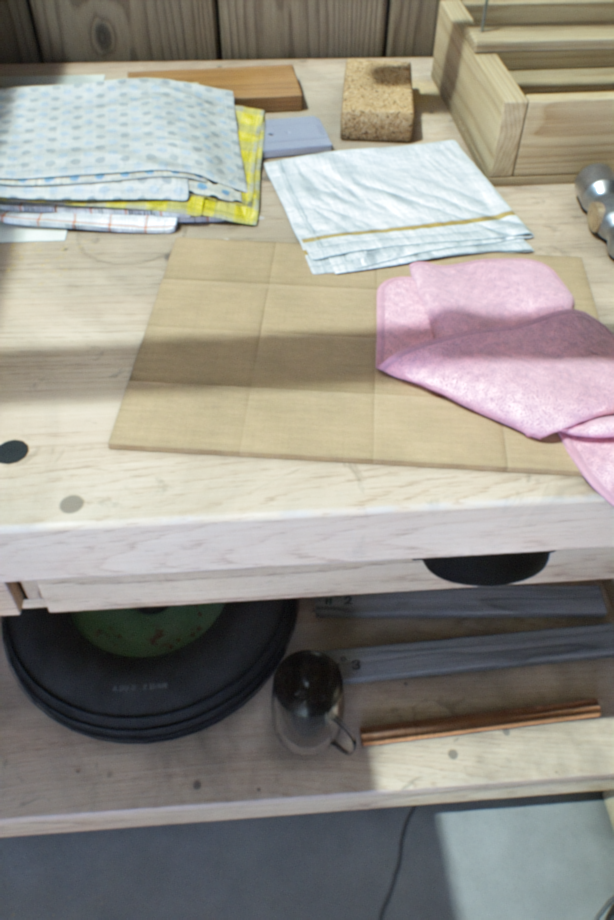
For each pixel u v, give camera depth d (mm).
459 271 539
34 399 465
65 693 899
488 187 623
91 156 591
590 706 966
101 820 937
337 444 438
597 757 945
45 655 921
